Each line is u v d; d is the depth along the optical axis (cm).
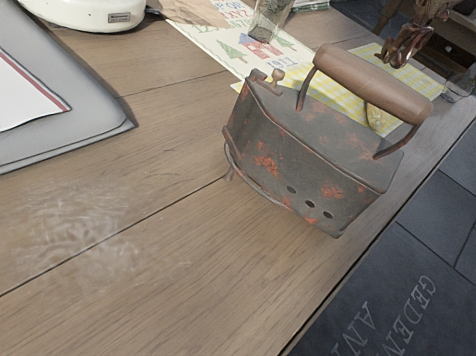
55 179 36.0
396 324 126.3
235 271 35.4
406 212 172.5
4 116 37.1
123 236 34.1
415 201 181.1
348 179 33.5
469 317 139.4
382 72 30.9
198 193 40.8
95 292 29.8
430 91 86.4
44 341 26.3
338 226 37.7
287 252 39.1
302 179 36.7
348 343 115.3
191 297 32.2
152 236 35.1
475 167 227.3
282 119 35.2
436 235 167.8
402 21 421.1
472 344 130.9
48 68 44.9
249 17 81.8
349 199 34.9
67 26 53.0
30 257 30.1
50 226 32.5
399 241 156.6
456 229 176.0
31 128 37.8
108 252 32.6
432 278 147.5
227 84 59.0
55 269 30.1
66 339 26.8
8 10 50.8
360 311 125.2
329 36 90.3
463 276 155.0
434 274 149.5
